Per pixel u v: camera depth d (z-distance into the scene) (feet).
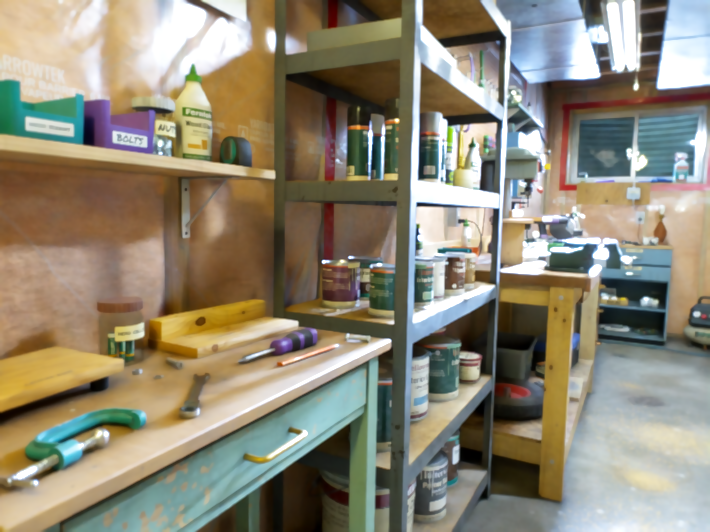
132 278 3.450
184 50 3.688
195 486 2.200
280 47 4.373
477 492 6.316
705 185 15.654
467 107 6.176
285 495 5.120
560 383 6.670
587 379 9.625
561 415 6.693
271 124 4.573
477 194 5.532
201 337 3.409
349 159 4.526
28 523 1.507
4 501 1.580
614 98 16.670
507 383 8.456
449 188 4.712
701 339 14.640
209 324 3.636
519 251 7.832
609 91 16.738
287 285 5.014
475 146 6.226
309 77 4.858
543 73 12.834
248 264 4.422
